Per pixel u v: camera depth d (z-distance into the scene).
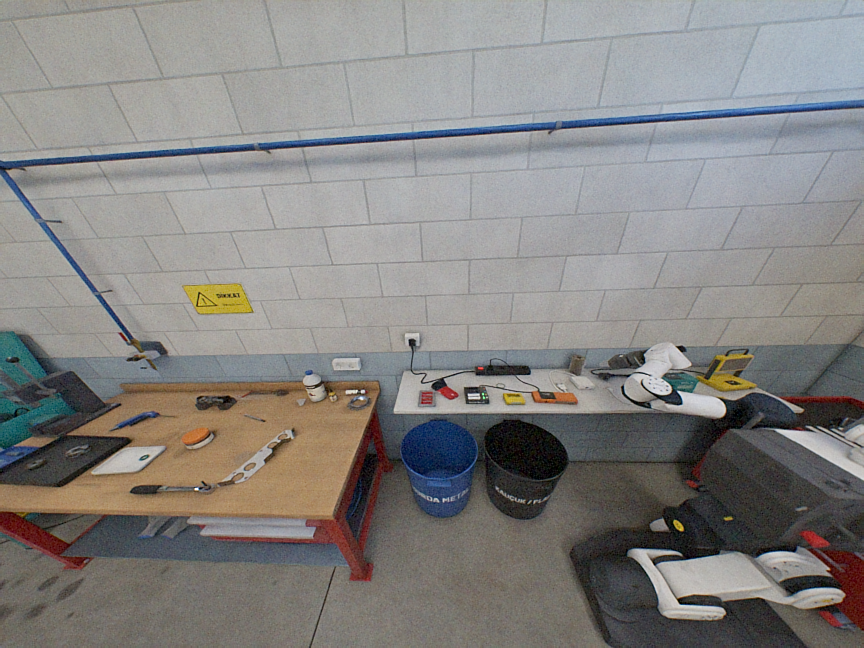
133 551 1.231
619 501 1.489
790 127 0.828
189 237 1.093
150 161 0.955
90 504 0.875
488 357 1.345
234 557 1.189
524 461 1.647
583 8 0.719
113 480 0.963
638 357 1.020
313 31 0.764
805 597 0.774
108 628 1.078
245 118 0.877
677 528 0.762
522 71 0.789
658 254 1.046
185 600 1.153
